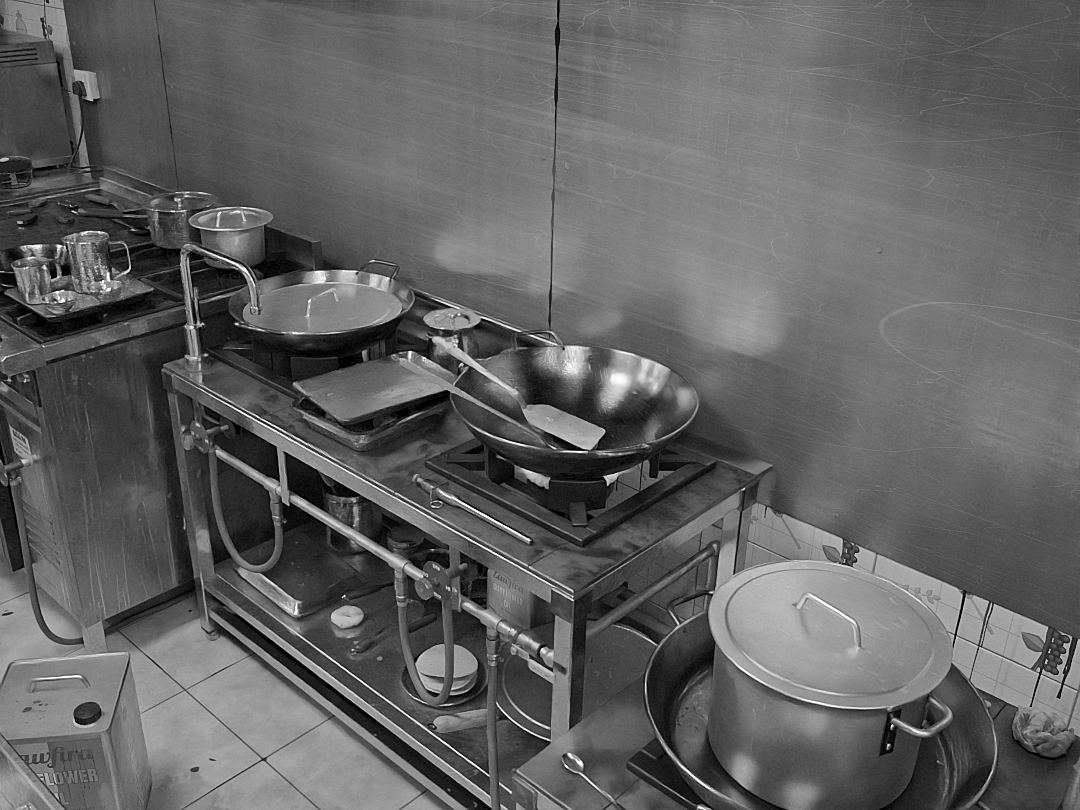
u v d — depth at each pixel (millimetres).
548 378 2199
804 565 1717
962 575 1899
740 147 1940
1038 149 1592
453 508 1934
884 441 1923
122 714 2135
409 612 2609
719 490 2007
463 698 2315
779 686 1456
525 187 2342
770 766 1525
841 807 1520
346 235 2848
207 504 2760
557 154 2249
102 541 2568
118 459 2530
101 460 2498
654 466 2023
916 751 1558
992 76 1605
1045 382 1692
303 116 2816
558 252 2333
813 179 1860
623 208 2170
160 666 2719
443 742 2219
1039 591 1808
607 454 1755
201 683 2665
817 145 1835
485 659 2456
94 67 3517
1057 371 1674
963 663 1957
